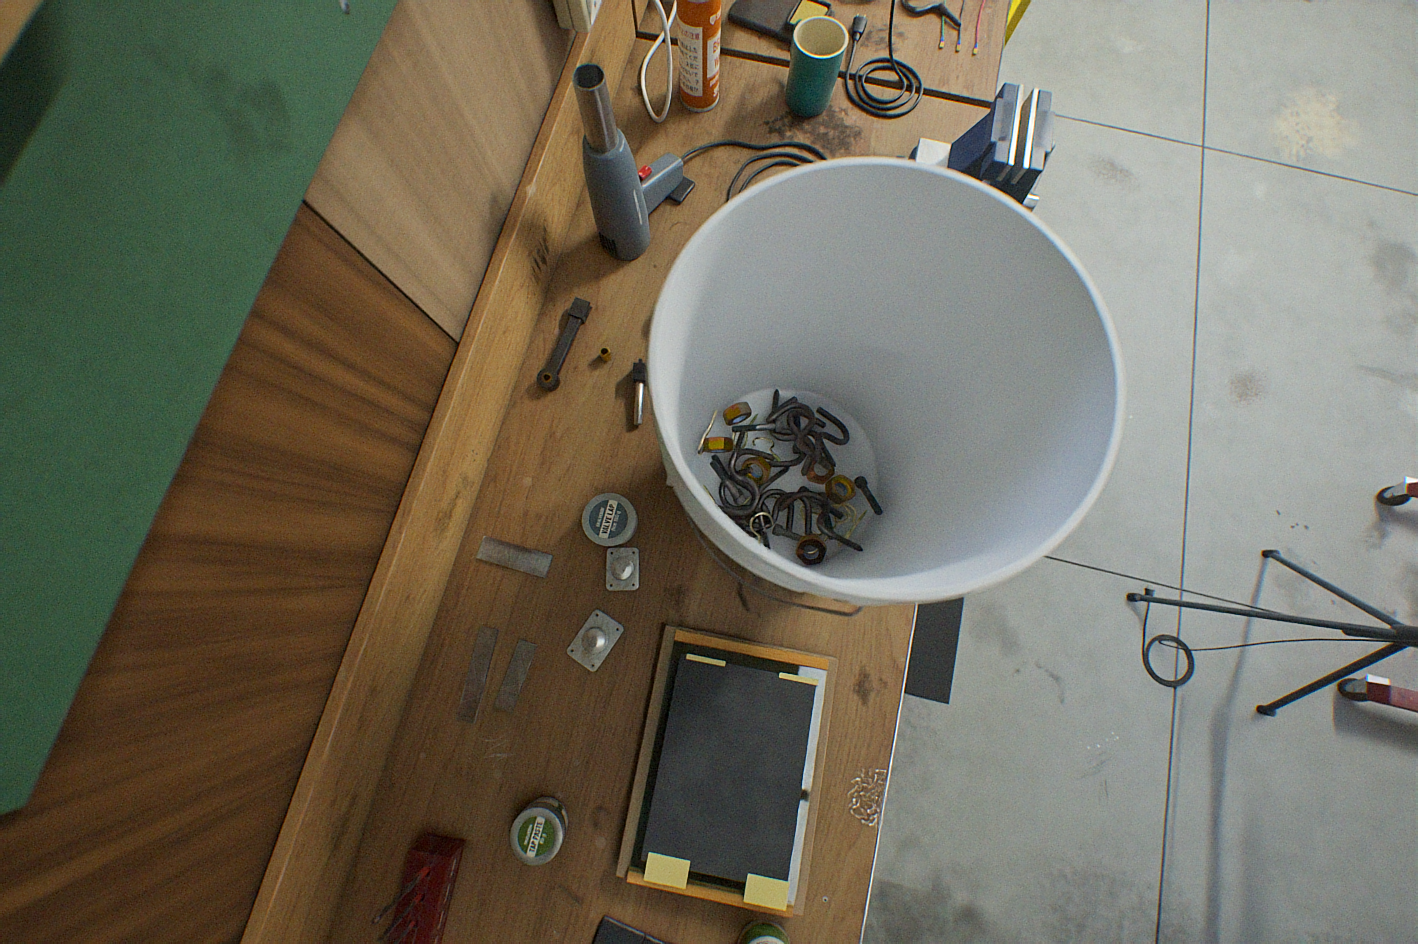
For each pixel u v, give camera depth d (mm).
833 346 517
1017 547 271
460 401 532
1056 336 312
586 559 604
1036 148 543
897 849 1324
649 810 533
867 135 724
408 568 512
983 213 307
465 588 598
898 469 555
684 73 682
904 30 762
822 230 354
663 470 626
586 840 545
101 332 230
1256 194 1720
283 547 376
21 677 231
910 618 590
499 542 605
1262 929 1284
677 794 527
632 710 571
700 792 527
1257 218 1701
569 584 599
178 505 295
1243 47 1848
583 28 558
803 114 724
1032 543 263
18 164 192
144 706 302
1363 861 1314
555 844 516
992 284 340
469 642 586
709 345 429
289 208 304
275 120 283
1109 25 1866
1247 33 1861
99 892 301
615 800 553
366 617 475
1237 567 1468
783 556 598
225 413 309
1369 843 1322
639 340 660
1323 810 1339
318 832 469
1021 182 557
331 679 464
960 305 375
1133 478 1521
